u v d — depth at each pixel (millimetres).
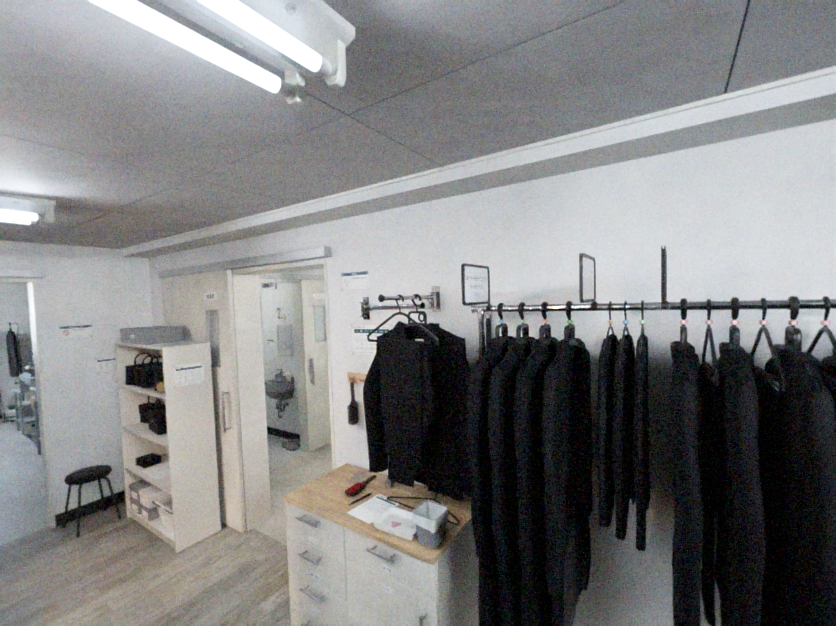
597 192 1522
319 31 746
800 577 880
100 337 3503
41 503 3654
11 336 6344
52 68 888
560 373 1152
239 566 2683
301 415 4731
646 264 1443
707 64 957
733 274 1303
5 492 3902
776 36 859
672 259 1397
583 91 1066
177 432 2856
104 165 1497
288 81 864
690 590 926
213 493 3079
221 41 816
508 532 1255
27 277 3107
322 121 1192
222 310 3026
